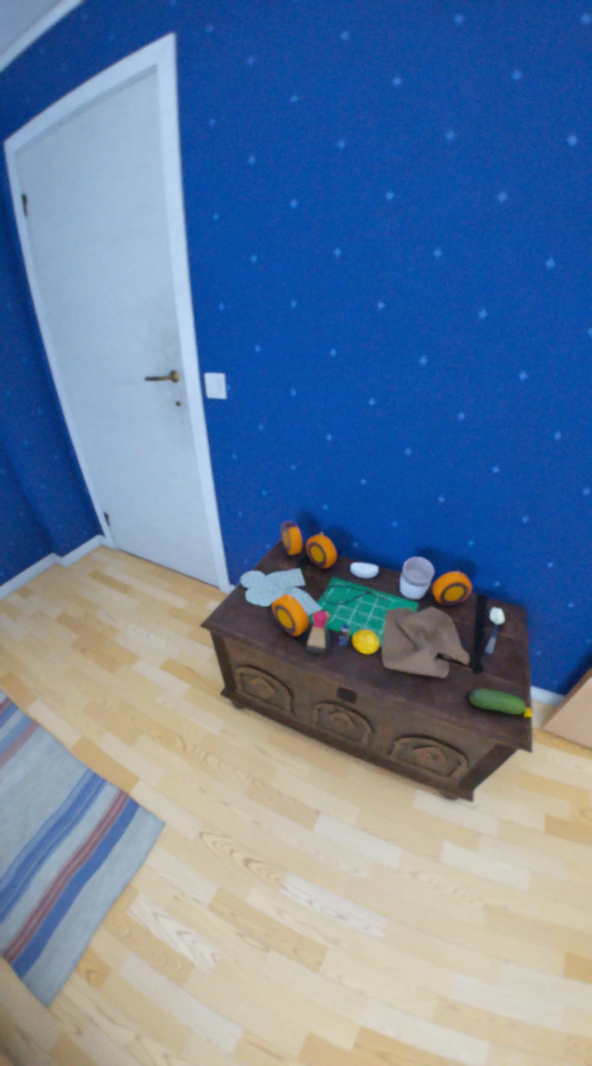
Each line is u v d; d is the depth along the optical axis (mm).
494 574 1109
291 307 919
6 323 1280
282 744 1185
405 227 695
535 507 933
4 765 1019
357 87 539
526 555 1023
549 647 1160
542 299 661
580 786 1009
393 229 707
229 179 765
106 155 820
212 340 1078
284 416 1130
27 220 1063
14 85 722
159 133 737
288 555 1281
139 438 1491
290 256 837
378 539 1240
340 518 1262
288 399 1089
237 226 837
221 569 1729
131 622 1639
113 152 808
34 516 1813
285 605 913
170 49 568
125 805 971
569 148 467
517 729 732
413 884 824
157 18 522
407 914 762
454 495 1028
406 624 954
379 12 419
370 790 1055
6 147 879
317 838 935
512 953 654
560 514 909
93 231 1001
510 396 812
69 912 707
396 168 624
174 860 864
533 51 377
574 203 525
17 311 1303
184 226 882
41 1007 512
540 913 723
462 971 636
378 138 596
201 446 1341
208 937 711
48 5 503
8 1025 458
